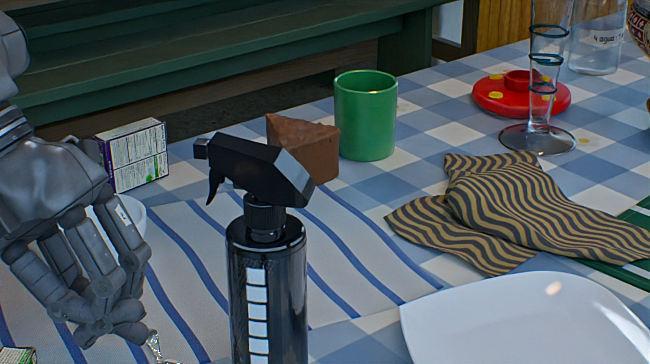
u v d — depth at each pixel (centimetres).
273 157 70.2
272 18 281.5
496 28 271.7
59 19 279.4
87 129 280.6
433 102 139.3
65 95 232.4
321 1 296.6
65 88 231.8
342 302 92.6
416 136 128.4
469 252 100.7
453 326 87.6
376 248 101.8
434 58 362.2
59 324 89.4
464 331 87.2
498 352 84.4
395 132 129.5
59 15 283.0
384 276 96.9
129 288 81.2
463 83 146.2
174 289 94.7
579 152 123.9
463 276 97.1
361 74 123.6
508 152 123.8
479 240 101.5
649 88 144.4
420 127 131.1
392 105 119.1
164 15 311.9
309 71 326.8
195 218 107.7
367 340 87.3
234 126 131.3
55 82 233.2
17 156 75.4
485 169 118.8
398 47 320.5
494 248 100.6
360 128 118.7
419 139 127.5
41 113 243.5
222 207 110.0
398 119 133.6
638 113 135.6
